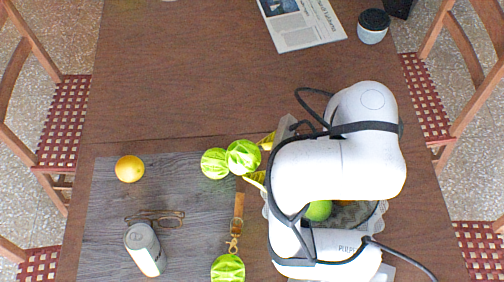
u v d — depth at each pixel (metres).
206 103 1.281
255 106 1.273
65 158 1.559
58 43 2.497
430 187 1.128
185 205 1.109
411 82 1.711
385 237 1.060
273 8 1.477
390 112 0.623
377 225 1.074
